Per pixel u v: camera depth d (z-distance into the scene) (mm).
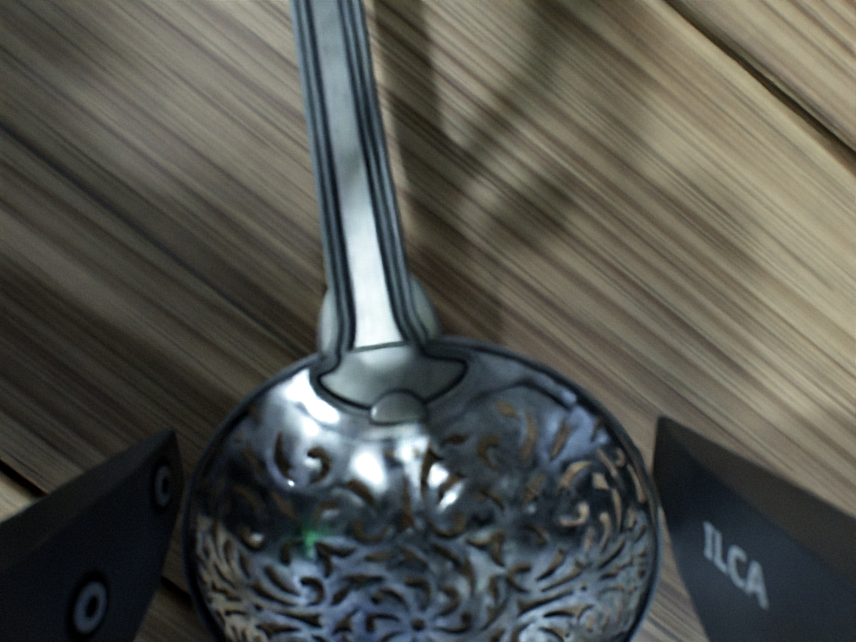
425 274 159
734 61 160
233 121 154
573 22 156
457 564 97
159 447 104
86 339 156
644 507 107
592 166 159
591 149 158
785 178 161
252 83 154
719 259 162
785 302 163
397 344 97
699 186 160
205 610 116
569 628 103
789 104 165
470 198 158
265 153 155
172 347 157
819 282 163
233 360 158
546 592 100
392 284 97
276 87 154
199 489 108
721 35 160
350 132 99
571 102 157
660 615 168
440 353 97
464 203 158
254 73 154
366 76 99
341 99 99
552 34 156
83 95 153
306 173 156
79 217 154
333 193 99
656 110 158
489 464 163
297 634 103
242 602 107
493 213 159
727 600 88
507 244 159
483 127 157
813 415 166
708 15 158
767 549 79
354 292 98
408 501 163
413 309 97
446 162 157
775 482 86
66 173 154
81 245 155
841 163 161
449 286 159
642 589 112
